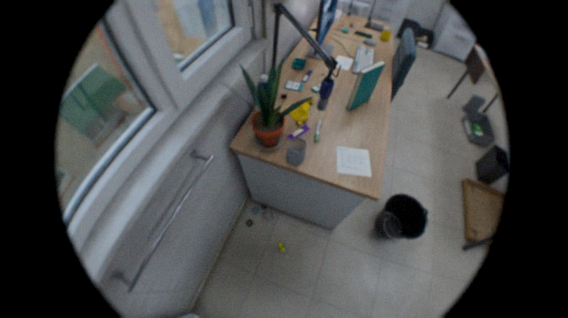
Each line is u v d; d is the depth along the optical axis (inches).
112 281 19.14
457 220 57.00
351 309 45.30
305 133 37.97
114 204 18.21
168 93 21.39
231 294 47.07
